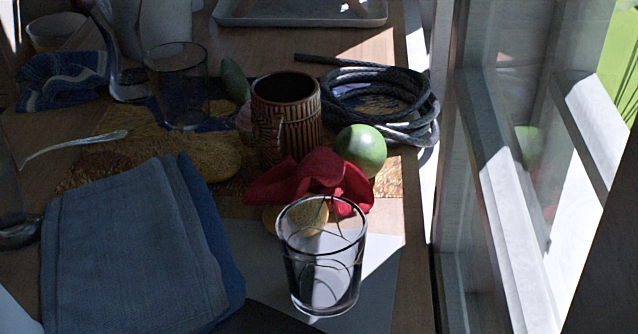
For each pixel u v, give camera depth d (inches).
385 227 27.62
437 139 33.90
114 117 34.72
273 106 27.34
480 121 17.99
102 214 27.40
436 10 37.97
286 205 26.52
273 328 22.39
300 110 27.66
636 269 6.63
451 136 22.66
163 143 32.70
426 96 35.15
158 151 32.14
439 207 25.10
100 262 25.00
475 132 17.71
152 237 25.97
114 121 34.40
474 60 20.45
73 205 28.11
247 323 22.57
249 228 27.40
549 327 12.06
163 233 25.92
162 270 24.48
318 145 29.76
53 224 27.34
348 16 45.58
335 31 43.80
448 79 22.42
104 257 25.21
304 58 39.83
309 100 27.76
